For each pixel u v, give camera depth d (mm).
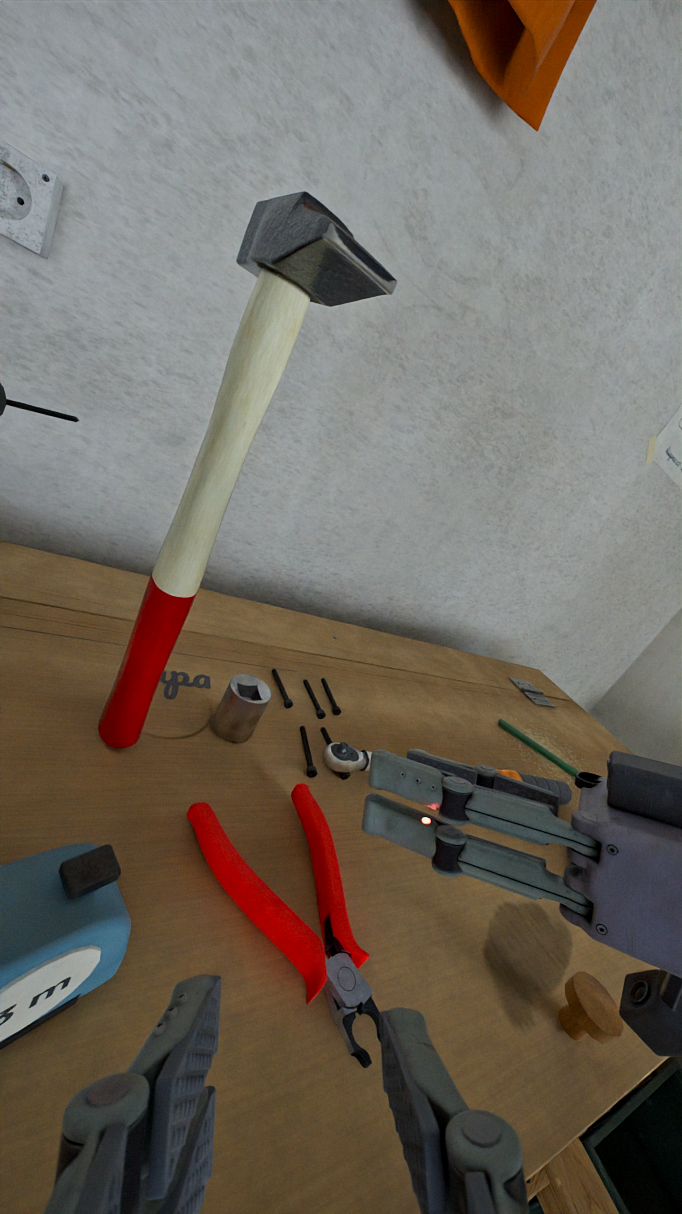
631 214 645
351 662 552
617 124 574
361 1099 196
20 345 468
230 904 240
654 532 1088
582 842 195
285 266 178
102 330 487
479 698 646
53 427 516
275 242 179
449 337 638
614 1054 271
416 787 231
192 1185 102
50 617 365
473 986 265
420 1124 94
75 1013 177
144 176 437
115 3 377
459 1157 85
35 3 362
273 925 228
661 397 858
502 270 617
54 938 145
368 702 489
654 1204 909
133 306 486
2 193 389
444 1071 109
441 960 270
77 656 342
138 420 545
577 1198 511
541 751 578
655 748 1322
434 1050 117
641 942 178
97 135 412
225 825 279
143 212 450
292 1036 203
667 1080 976
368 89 466
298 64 437
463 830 381
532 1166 204
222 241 486
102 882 160
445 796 220
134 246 461
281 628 542
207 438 222
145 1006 189
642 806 202
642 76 556
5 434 503
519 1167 85
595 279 677
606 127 571
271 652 482
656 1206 907
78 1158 76
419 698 555
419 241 559
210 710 361
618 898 183
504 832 213
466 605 964
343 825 324
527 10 400
